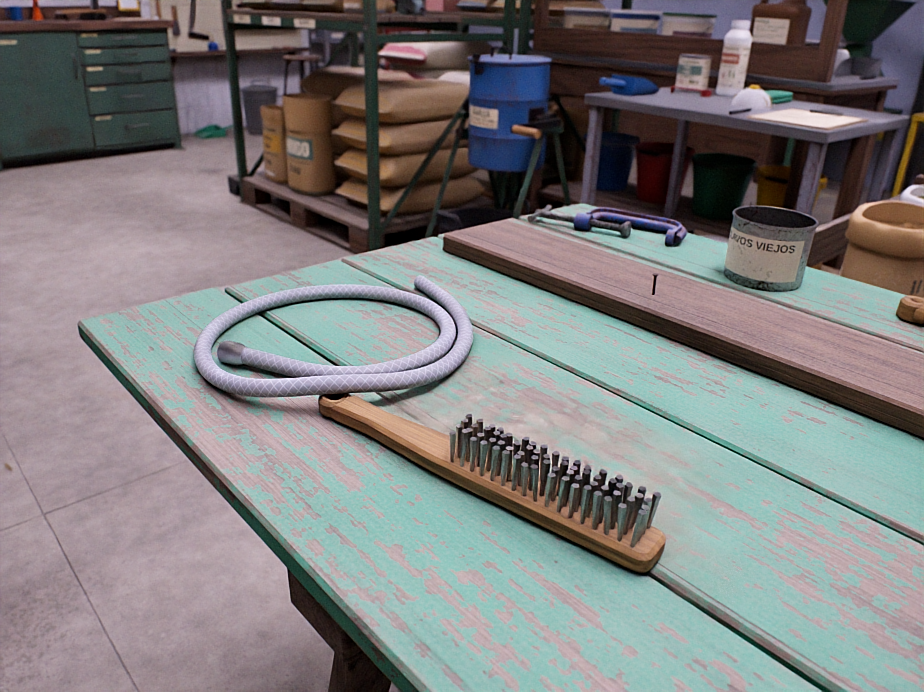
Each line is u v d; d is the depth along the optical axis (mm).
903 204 1737
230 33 3607
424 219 3322
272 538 453
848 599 409
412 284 839
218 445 533
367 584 412
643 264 854
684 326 703
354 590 407
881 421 586
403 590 408
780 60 2445
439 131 3250
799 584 419
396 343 697
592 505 441
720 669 364
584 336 723
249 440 540
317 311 761
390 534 451
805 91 2406
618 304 757
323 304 779
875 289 871
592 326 746
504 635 381
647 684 355
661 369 663
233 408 581
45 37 4459
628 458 533
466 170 3430
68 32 4536
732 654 372
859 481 513
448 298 765
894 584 420
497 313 770
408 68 4091
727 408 602
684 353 695
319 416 574
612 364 670
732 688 353
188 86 5777
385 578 416
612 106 2240
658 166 3254
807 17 2457
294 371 619
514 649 373
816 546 449
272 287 819
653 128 5296
